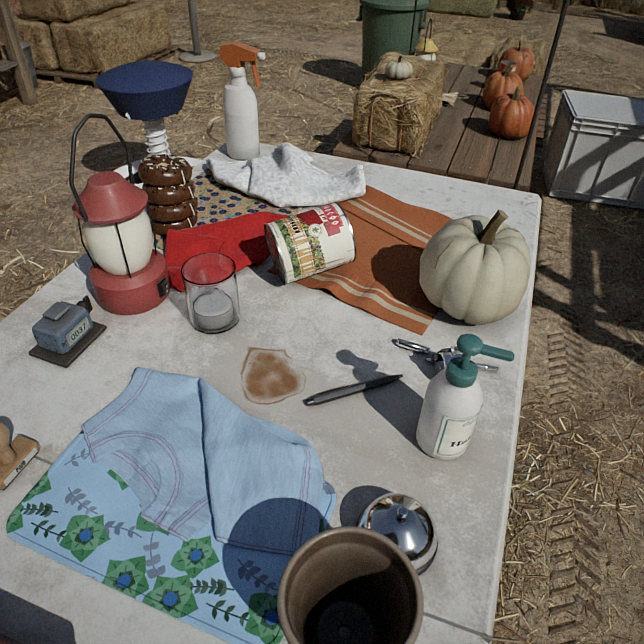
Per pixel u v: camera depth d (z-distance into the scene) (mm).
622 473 1430
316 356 730
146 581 495
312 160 1184
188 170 902
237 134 1150
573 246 2293
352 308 809
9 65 3253
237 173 1092
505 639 1113
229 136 1165
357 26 5378
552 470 1436
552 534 1296
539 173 2836
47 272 2075
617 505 1357
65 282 844
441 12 5990
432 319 791
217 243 888
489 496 572
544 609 1160
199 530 534
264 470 579
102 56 3653
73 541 522
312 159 1180
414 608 398
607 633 1120
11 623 463
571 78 4211
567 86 4041
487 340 760
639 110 2452
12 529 529
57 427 630
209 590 491
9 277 2047
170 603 481
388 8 3308
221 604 481
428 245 762
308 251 787
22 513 543
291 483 568
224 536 524
